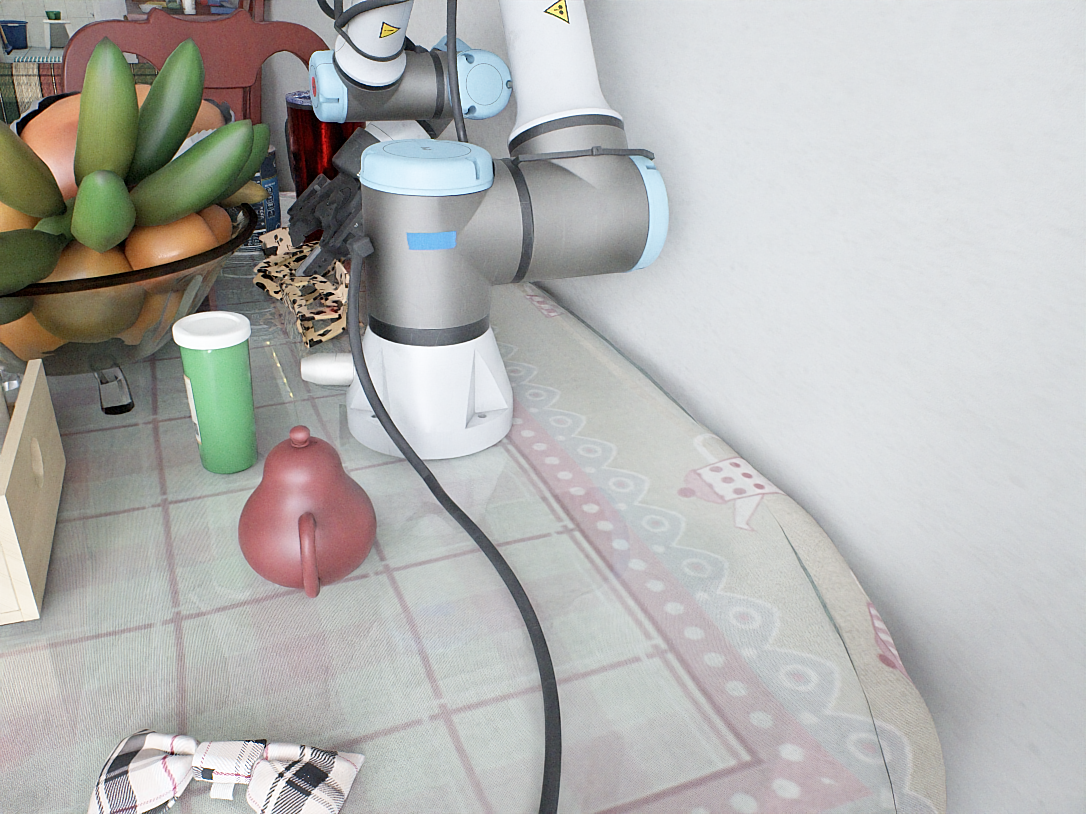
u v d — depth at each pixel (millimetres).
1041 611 477
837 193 573
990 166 466
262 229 1016
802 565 542
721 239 699
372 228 582
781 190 624
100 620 470
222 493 584
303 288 942
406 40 812
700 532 570
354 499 486
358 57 753
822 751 413
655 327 816
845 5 543
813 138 586
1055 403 451
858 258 564
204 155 568
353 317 566
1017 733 503
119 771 362
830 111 568
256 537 468
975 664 524
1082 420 438
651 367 834
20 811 366
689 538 564
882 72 524
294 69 2458
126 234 538
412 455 574
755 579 528
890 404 557
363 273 994
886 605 587
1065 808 481
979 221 477
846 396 593
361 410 640
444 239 572
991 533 500
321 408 698
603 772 397
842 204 570
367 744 405
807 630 487
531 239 600
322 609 486
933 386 523
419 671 448
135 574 506
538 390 746
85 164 550
